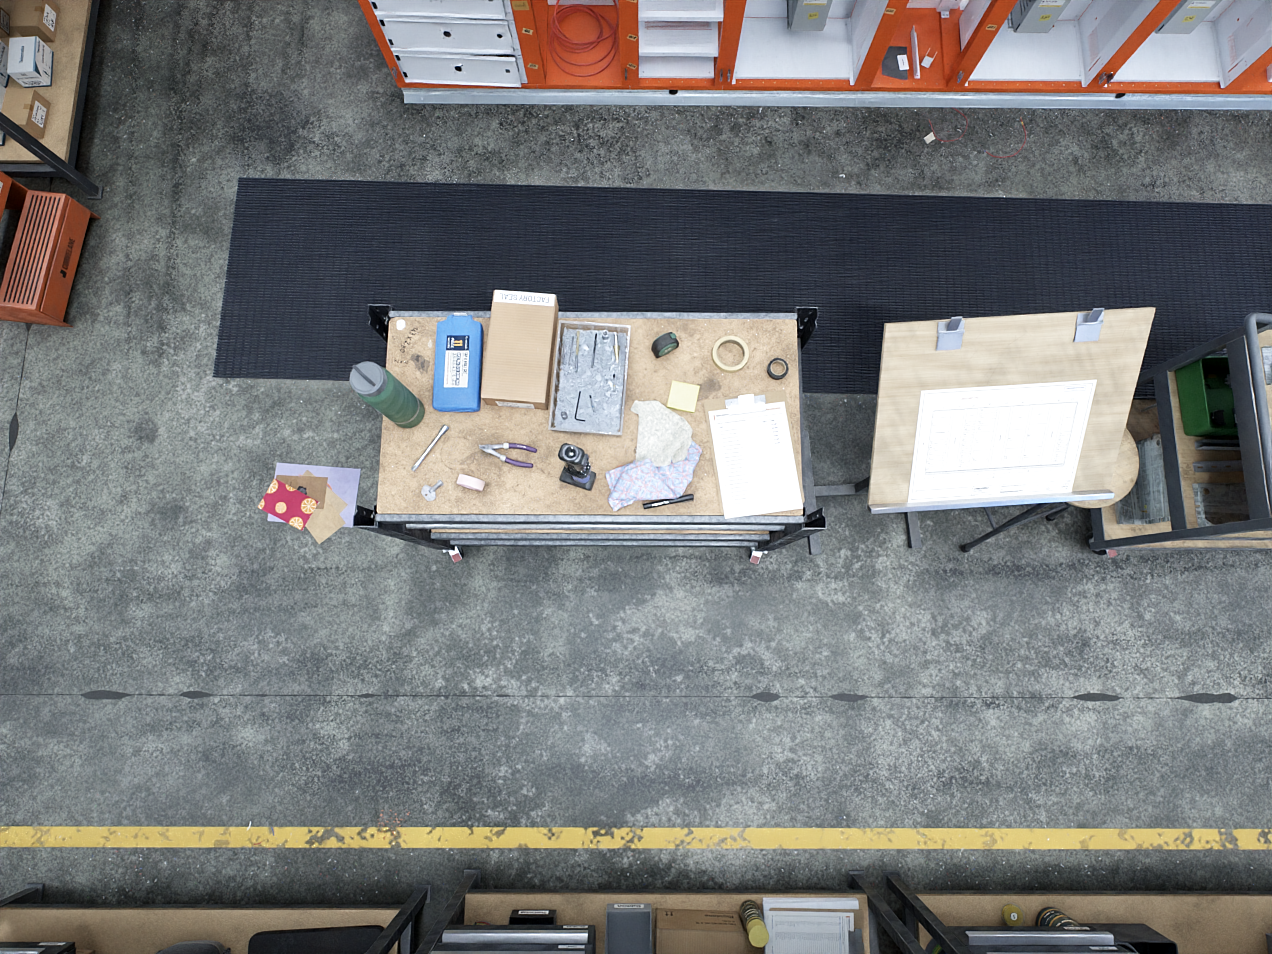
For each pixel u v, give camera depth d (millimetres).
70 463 2876
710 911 2420
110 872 2625
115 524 2837
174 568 2810
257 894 2616
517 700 2735
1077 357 1663
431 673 2749
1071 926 2214
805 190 3094
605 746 2709
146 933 2410
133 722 2713
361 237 3034
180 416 2911
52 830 2647
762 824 2667
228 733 2709
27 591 2791
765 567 2824
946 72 3079
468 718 2723
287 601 2791
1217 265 3037
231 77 3167
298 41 3199
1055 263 3034
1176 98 3154
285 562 2816
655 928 2403
